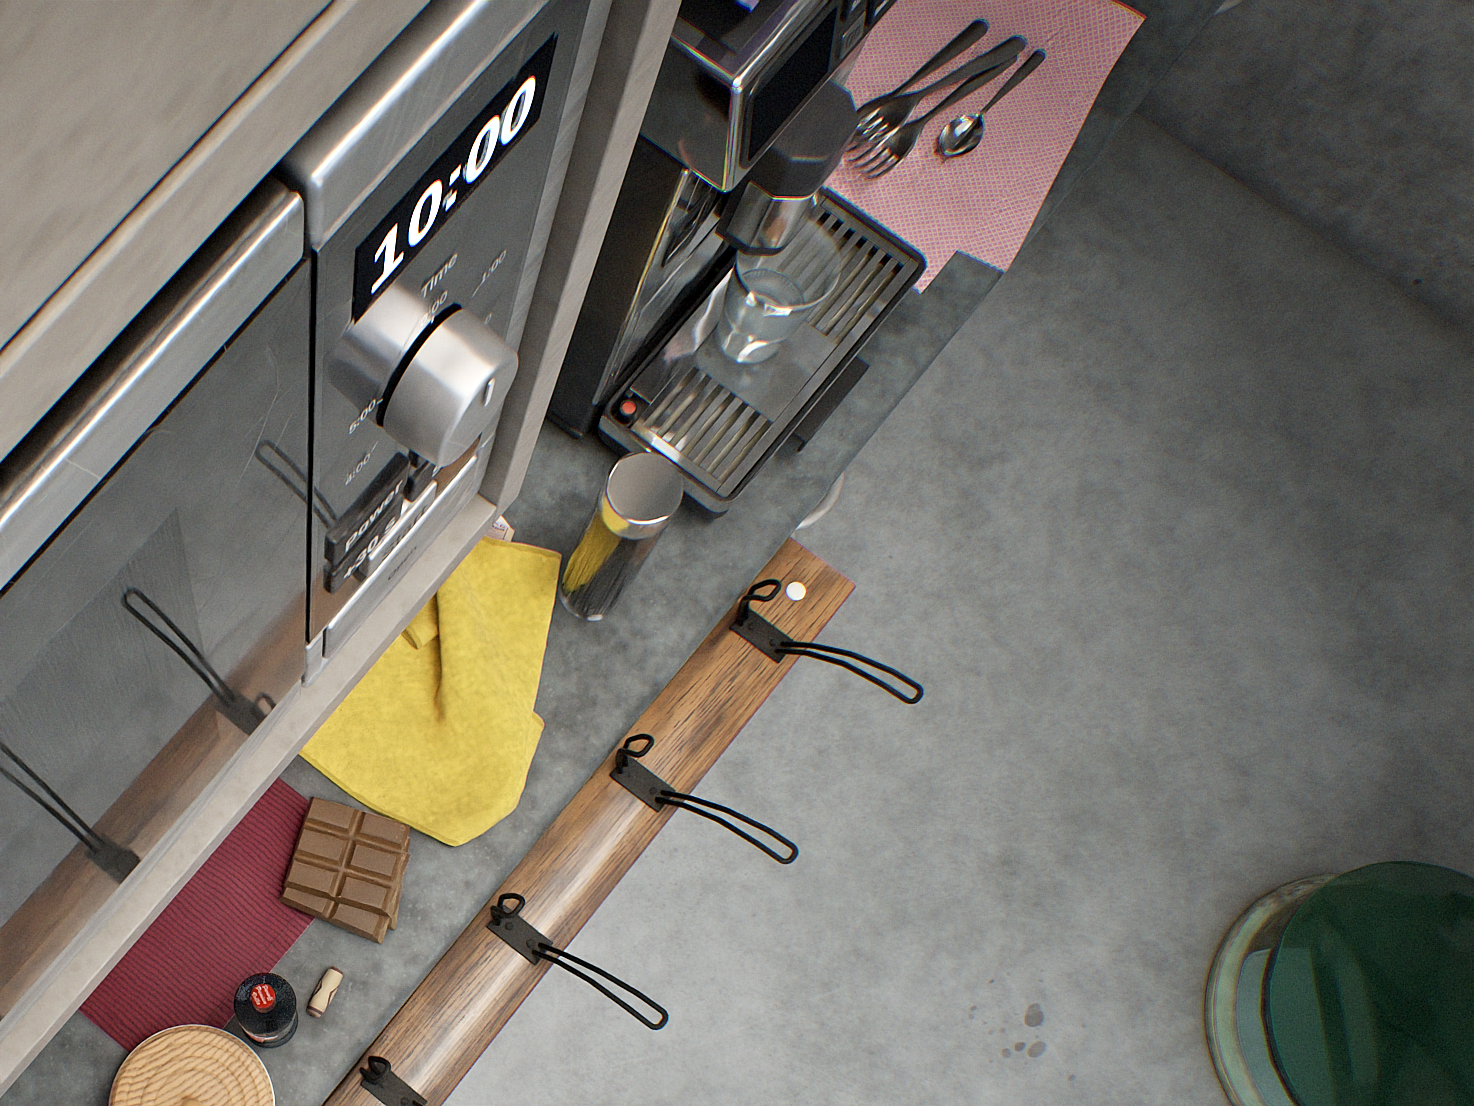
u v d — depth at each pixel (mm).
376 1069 1011
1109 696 1974
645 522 889
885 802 1947
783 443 1024
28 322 204
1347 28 1881
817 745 1962
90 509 273
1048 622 1994
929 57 1129
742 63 706
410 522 480
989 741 1962
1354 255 2094
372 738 1027
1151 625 1993
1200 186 2121
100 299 212
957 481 2032
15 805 351
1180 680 1978
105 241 207
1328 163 2018
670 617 1046
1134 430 2047
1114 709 1971
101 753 380
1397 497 2029
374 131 267
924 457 2039
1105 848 1935
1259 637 1990
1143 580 2005
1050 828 1940
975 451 2041
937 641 1989
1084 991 1899
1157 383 2061
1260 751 1960
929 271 1095
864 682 1978
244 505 342
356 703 1032
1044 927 1915
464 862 1012
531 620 1038
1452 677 1980
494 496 565
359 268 301
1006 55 1125
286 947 998
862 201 1105
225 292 260
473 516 569
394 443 411
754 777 1953
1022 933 1914
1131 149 2132
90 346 218
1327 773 1954
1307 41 1918
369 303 319
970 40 1130
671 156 774
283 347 298
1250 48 1967
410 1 228
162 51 183
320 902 984
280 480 352
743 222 899
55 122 175
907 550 2013
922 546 2014
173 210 212
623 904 1921
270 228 261
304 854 983
